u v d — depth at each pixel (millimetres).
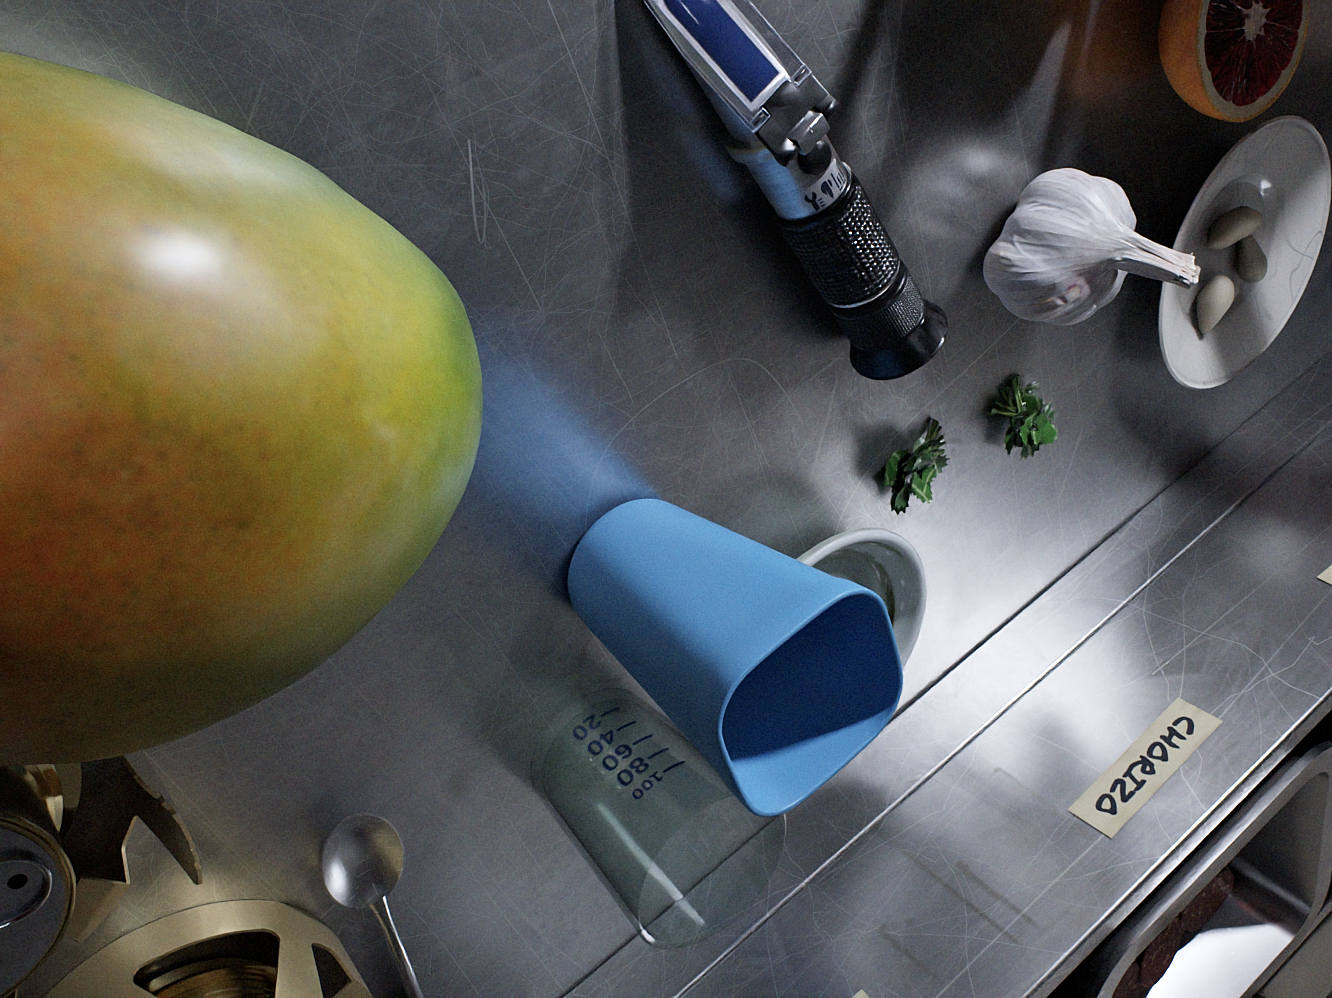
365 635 363
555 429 374
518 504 377
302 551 212
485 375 351
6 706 195
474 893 435
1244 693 512
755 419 423
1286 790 501
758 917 493
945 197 435
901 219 426
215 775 351
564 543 394
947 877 484
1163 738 505
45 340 177
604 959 497
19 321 175
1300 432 620
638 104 345
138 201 190
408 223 318
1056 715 529
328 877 384
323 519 213
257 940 385
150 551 191
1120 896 459
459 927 438
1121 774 498
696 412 405
